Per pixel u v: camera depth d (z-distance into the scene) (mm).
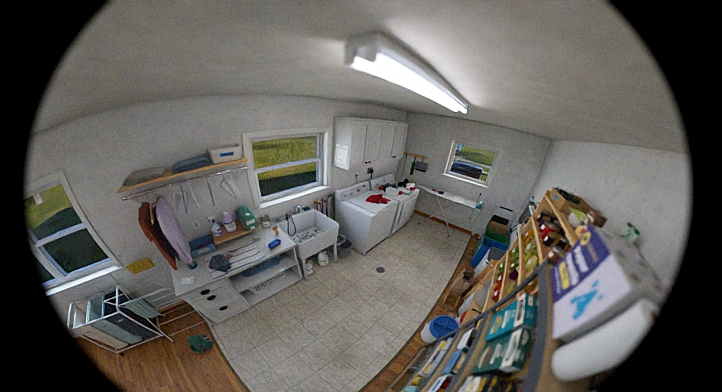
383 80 845
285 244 1668
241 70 570
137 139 741
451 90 753
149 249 996
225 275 1168
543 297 354
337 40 357
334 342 1348
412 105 2042
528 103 604
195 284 989
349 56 369
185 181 996
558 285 335
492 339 491
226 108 1220
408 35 296
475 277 2073
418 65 459
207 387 497
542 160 2052
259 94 1378
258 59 467
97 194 546
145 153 831
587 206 679
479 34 214
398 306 1843
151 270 1012
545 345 184
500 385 215
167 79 423
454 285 1969
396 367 1073
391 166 3800
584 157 874
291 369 975
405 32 283
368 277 2297
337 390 814
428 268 2478
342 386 861
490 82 508
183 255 935
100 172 544
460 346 684
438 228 3534
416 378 680
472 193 3093
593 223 408
